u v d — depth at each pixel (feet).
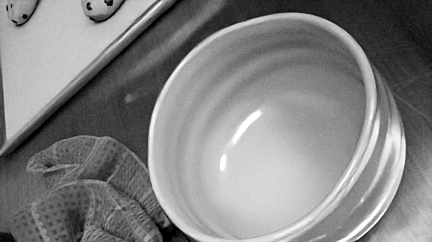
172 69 1.095
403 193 0.656
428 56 0.692
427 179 0.640
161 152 0.728
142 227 0.869
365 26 0.775
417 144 0.663
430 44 3.387
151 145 0.714
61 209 1.034
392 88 0.712
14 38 1.800
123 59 1.252
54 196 1.046
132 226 0.893
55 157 1.253
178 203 0.691
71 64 1.419
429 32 3.418
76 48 1.426
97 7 1.298
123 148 1.102
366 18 0.778
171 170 0.746
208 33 1.044
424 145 0.656
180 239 0.887
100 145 1.126
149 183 1.012
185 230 0.605
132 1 1.281
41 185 1.358
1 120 1.670
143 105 1.132
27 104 1.550
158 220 0.898
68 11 1.540
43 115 1.352
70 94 1.349
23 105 1.569
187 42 1.086
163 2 1.093
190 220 0.654
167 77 1.099
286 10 0.905
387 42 0.740
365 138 0.473
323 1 0.850
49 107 1.329
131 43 1.248
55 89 1.443
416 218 0.635
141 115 1.126
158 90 1.108
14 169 1.507
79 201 1.071
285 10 0.906
